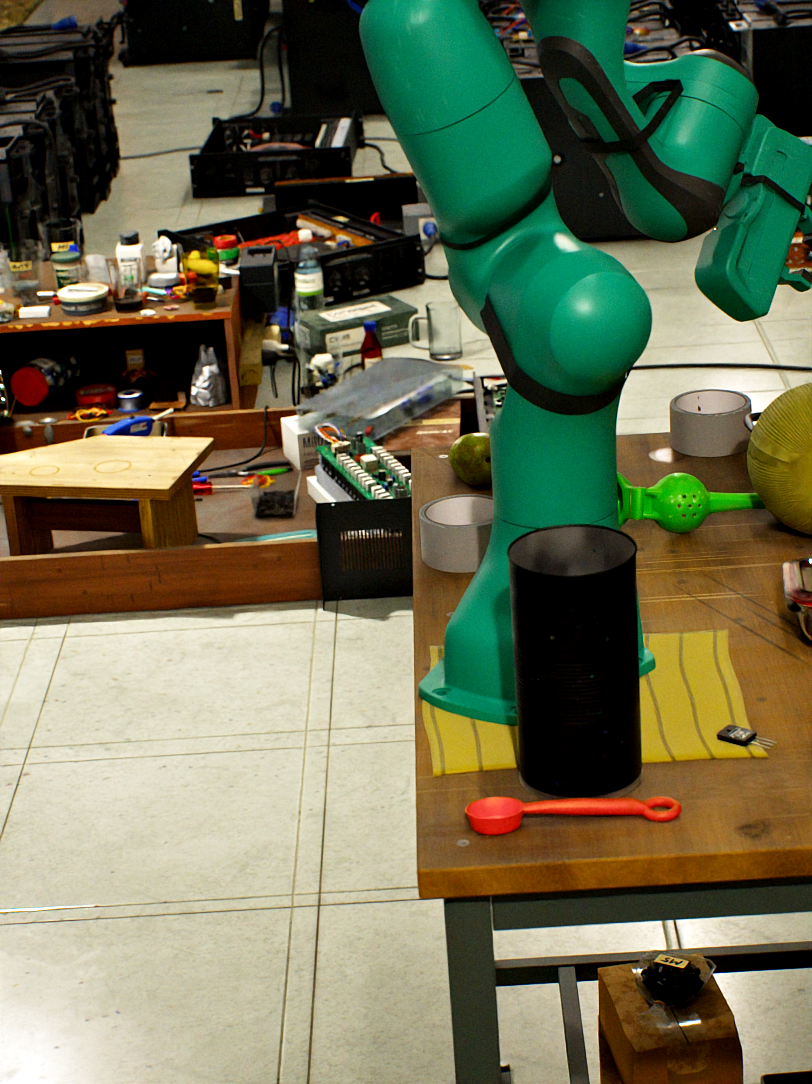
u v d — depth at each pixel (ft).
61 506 14.635
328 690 13.164
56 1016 10.285
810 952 9.374
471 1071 6.138
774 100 22.659
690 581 7.394
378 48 6.064
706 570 7.467
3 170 19.286
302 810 11.887
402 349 18.962
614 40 6.642
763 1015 9.957
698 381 17.756
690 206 6.950
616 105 6.718
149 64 31.377
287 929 10.837
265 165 23.968
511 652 6.552
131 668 13.601
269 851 11.519
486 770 6.305
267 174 23.934
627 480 7.797
